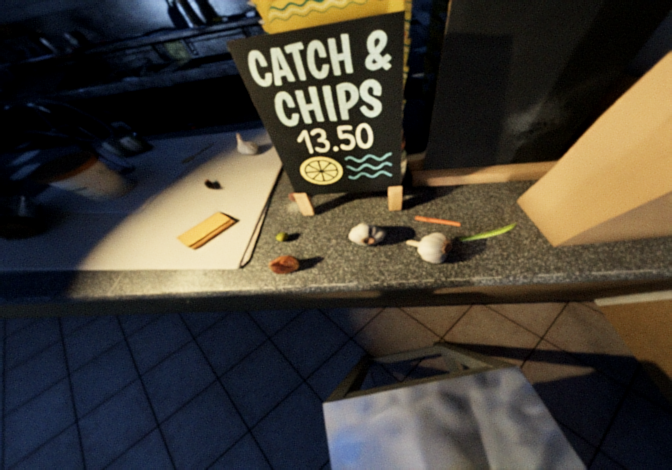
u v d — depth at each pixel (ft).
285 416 2.934
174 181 1.960
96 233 1.649
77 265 1.465
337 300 2.201
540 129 1.211
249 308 2.858
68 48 5.066
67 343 4.017
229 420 2.989
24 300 1.381
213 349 3.602
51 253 1.576
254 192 1.702
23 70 5.464
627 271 1.000
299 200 1.364
